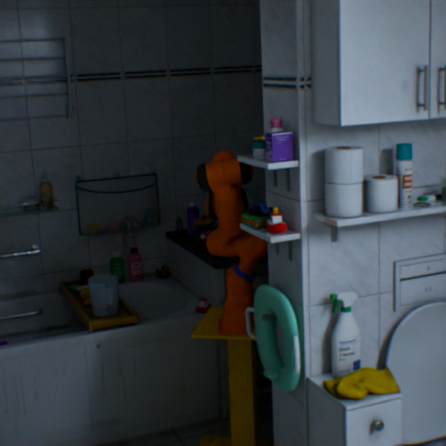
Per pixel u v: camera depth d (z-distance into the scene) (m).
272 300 2.414
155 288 4.136
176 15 4.076
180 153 4.221
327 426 2.307
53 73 3.886
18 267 3.991
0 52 3.772
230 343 3.138
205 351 3.663
